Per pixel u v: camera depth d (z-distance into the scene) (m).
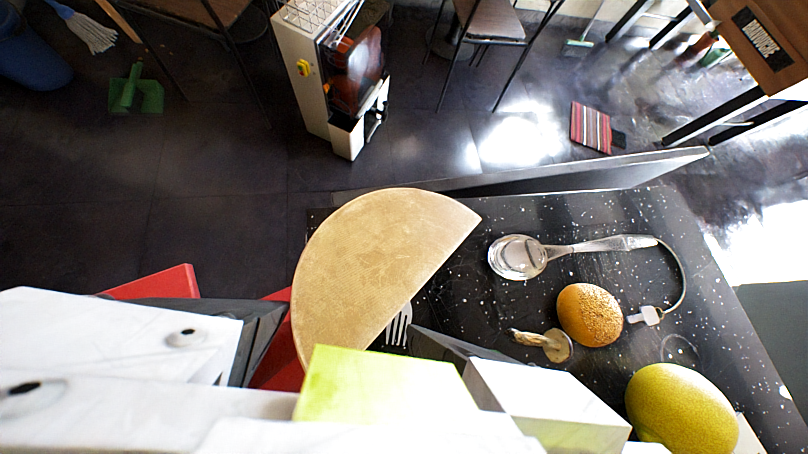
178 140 1.191
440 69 1.723
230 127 1.266
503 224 0.308
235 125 1.276
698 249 0.361
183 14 0.892
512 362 0.086
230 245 1.082
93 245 0.983
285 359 0.617
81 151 1.089
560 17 2.147
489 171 1.508
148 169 1.119
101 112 1.162
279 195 1.199
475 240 0.292
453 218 0.153
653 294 0.318
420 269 0.127
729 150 2.102
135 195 1.073
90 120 1.140
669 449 0.211
